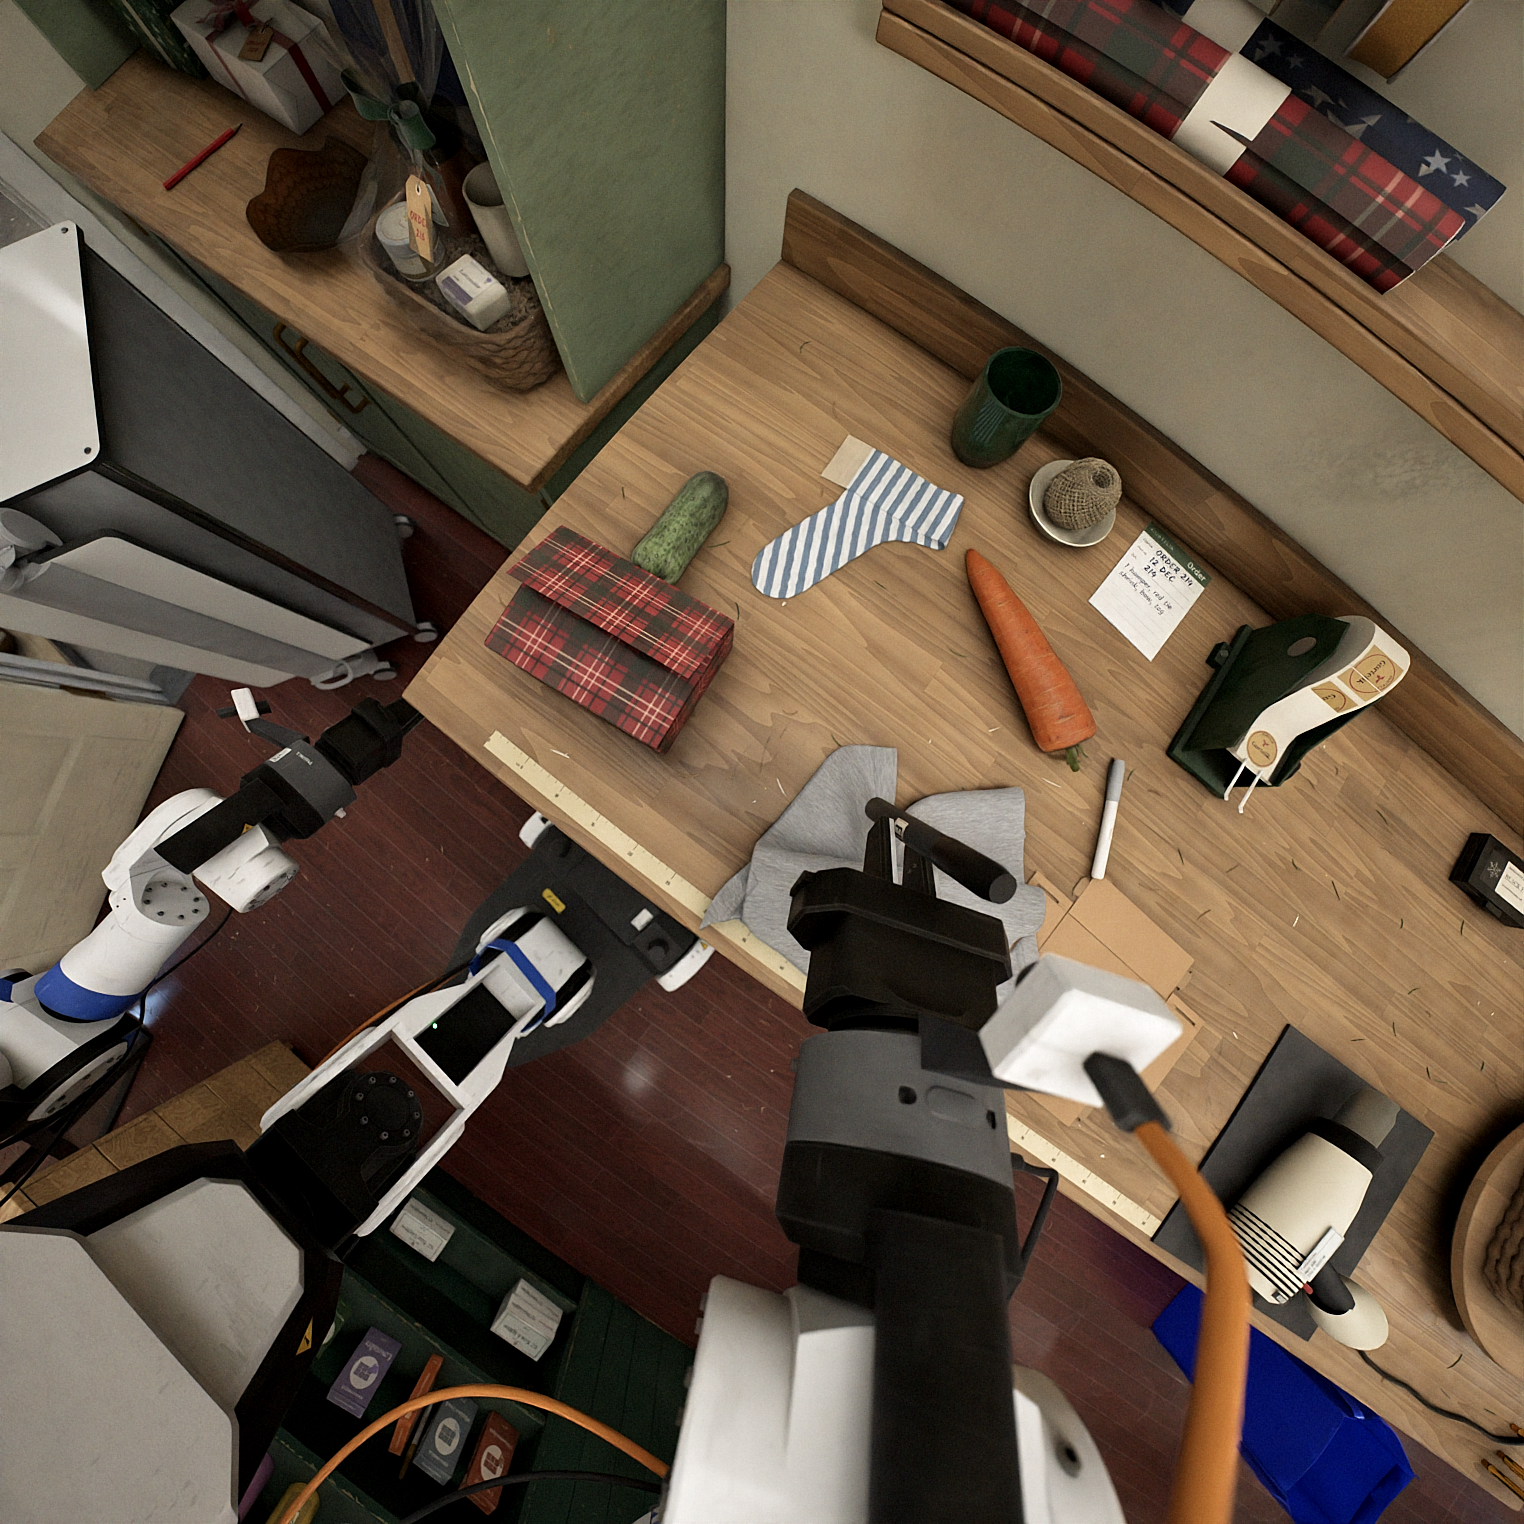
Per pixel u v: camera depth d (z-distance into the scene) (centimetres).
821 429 52.5
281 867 42.0
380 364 59.3
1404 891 49.6
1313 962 49.1
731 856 49.8
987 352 48.9
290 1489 67.9
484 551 144.0
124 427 60.5
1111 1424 128.4
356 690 141.5
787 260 53.5
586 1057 135.5
